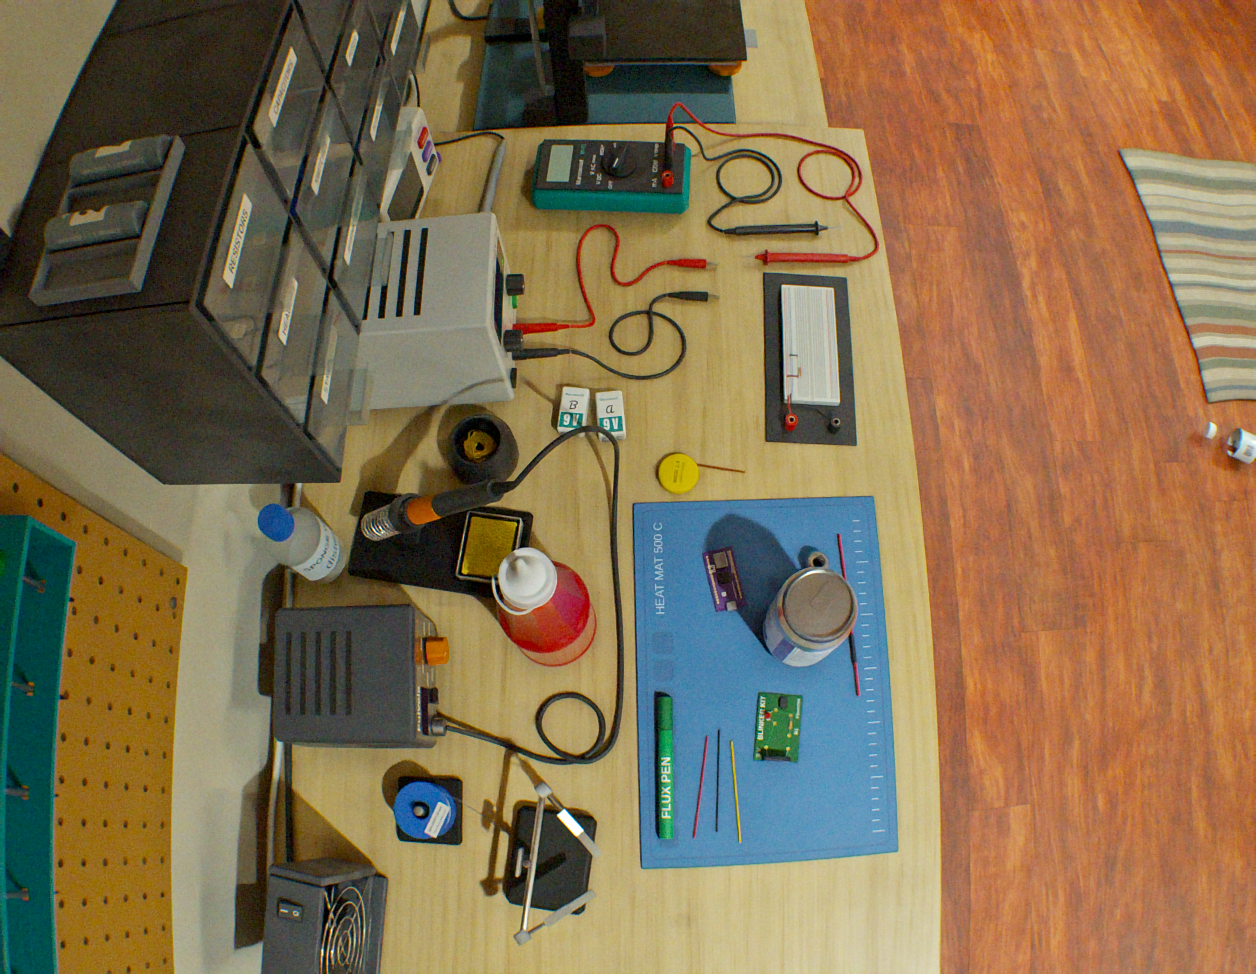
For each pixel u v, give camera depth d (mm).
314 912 583
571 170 923
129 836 483
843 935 702
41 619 377
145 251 385
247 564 766
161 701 550
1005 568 1604
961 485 1661
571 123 1132
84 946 404
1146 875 1391
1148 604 1570
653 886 722
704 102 1141
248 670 755
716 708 771
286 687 696
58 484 472
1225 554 1598
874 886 716
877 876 719
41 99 413
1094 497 1647
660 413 867
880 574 808
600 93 1149
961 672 1542
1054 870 1409
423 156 915
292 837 732
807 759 754
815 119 1192
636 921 712
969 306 1792
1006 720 1509
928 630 792
